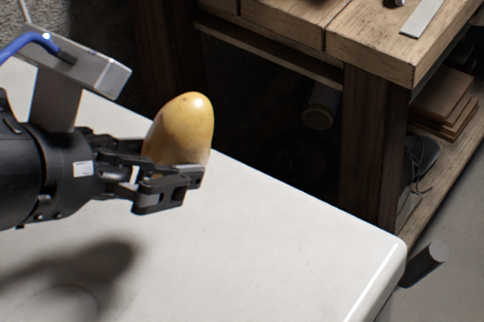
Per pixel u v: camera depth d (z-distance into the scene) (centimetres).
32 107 65.4
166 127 75.0
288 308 82.0
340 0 110.2
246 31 133.1
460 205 199.4
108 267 83.9
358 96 117.6
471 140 184.4
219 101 174.7
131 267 84.0
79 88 65.3
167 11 126.9
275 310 81.8
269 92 193.4
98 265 84.0
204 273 84.1
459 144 183.4
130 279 83.1
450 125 182.0
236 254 85.8
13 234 85.8
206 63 164.6
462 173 206.2
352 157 126.6
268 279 84.1
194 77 140.6
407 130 185.1
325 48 108.5
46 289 81.9
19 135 61.8
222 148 183.6
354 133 122.9
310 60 129.6
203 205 89.7
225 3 112.4
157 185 68.1
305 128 183.4
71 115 65.8
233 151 188.9
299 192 92.0
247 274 84.3
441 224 195.2
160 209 69.7
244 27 132.6
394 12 109.3
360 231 88.8
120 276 83.3
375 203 131.0
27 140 62.0
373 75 113.5
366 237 88.3
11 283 82.1
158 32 130.4
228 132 183.2
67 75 63.4
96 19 131.6
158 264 84.4
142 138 79.9
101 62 62.9
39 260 84.0
